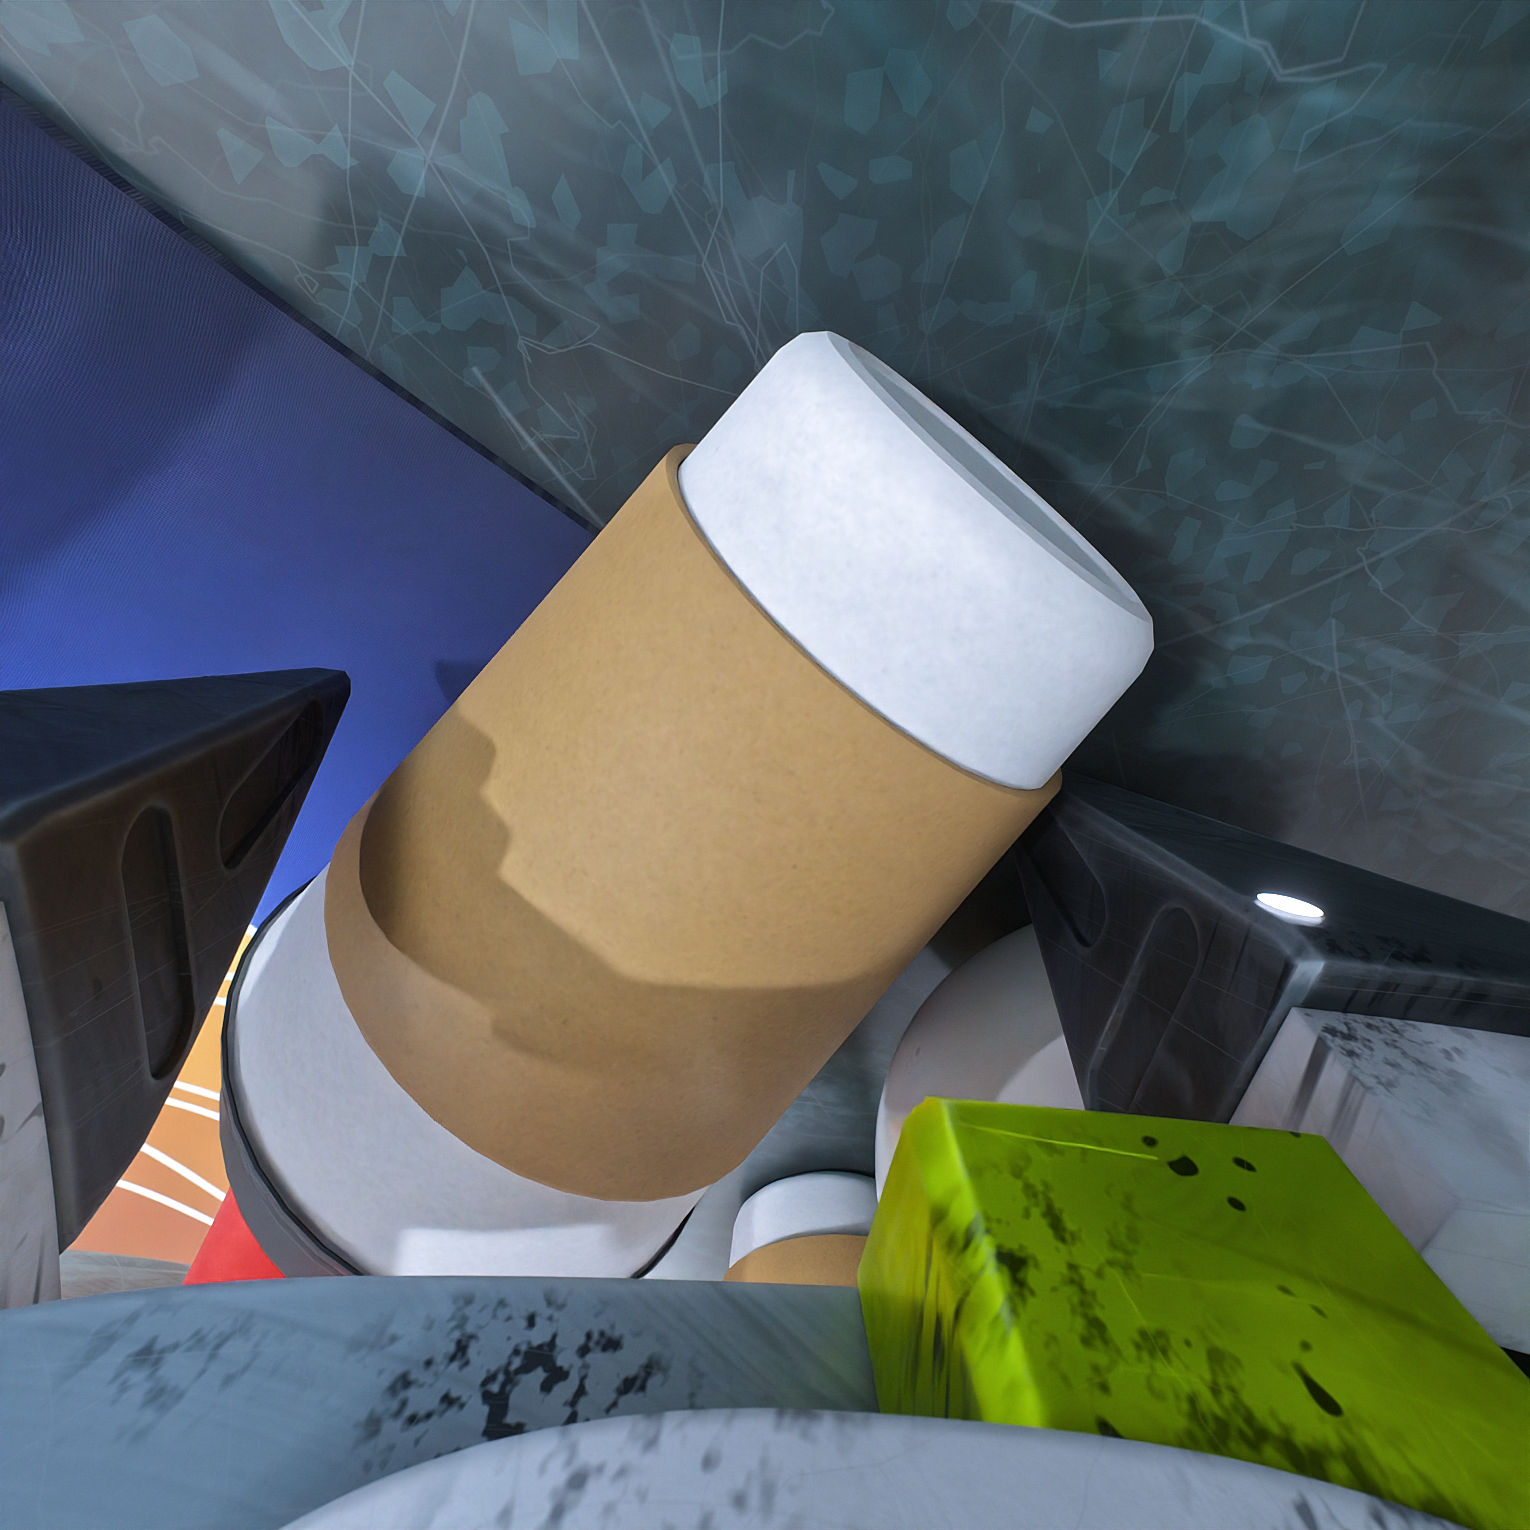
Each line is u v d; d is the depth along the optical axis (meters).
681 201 0.097
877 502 0.070
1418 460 0.117
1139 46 0.092
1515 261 0.105
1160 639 0.131
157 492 0.113
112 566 0.119
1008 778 0.081
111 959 0.068
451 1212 0.096
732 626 0.074
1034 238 0.100
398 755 0.138
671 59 0.091
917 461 0.070
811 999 0.088
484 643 0.126
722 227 0.099
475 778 0.088
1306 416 0.113
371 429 0.109
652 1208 0.104
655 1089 0.089
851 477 0.071
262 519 0.115
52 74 0.094
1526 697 0.139
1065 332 0.106
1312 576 0.126
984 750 0.078
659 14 0.089
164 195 0.098
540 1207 0.096
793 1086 0.099
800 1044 0.092
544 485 0.115
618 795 0.079
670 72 0.091
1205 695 0.138
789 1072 0.096
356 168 0.096
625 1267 0.112
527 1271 0.101
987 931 0.170
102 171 0.096
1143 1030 0.087
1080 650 0.074
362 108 0.093
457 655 0.128
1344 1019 0.069
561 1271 0.103
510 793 0.085
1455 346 0.109
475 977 0.086
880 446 0.071
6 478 0.113
